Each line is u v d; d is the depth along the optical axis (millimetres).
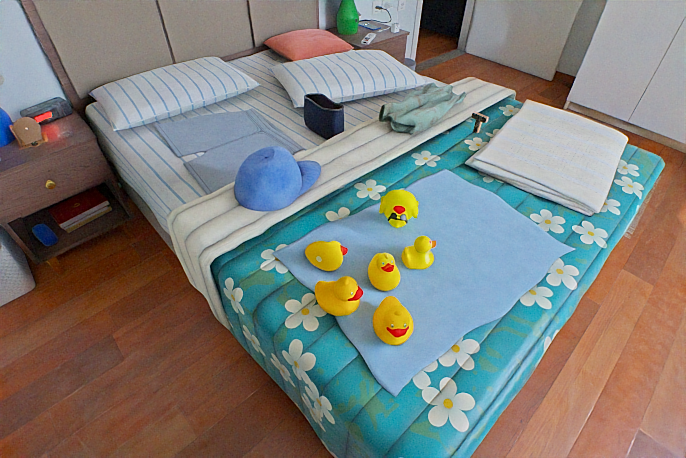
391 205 922
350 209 1030
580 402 1207
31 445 1089
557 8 2835
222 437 1128
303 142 1329
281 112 1495
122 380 1251
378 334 716
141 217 1852
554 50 3002
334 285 743
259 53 1996
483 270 867
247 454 1095
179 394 1222
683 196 2018
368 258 892
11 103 1407
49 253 1487
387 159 1148
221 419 1167
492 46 3388
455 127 1358
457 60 3472
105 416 1163
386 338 706
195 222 936
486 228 970
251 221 944
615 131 1270
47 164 1290
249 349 1027
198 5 1672
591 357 1324
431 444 600
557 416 1176
